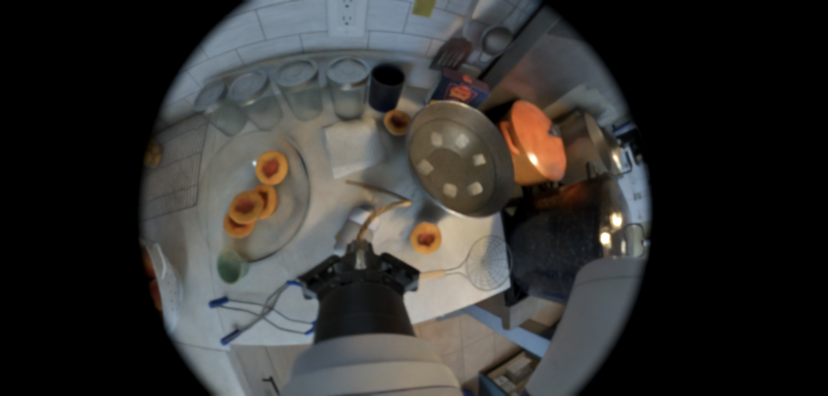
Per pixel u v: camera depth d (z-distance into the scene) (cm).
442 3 21.3
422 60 35.1
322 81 36.6
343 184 36.4
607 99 31.6
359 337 6.8
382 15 23.7
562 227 27.7
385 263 20.5
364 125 37.3
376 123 40.2
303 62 26.4
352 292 11.0
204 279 26.1
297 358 6.5
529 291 38.4
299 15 19.5
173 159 26.7
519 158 38.6
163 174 25.3
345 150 36.8
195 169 28.6
